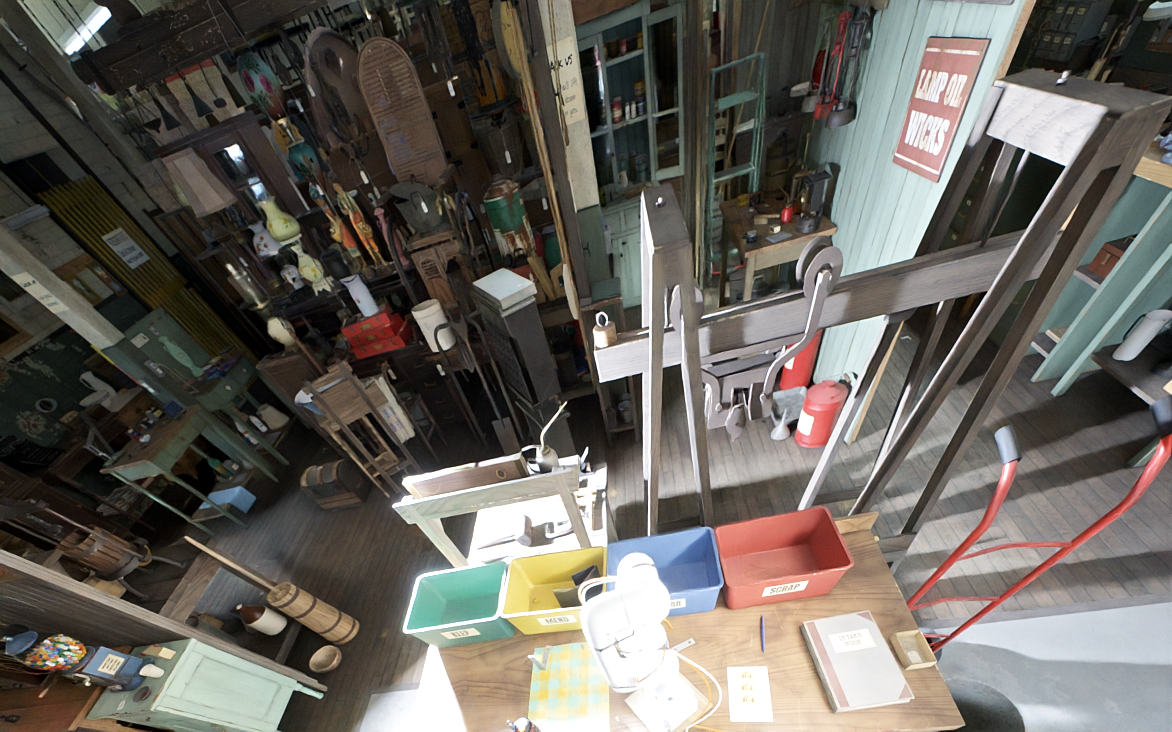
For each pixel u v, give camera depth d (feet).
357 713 7.576
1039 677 5.470
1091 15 7.657
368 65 7.148
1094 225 2.576
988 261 3.263
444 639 4.009
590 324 8.002
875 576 3.581
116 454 9.970
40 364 11.851
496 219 8.287
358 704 7.680
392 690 7.676
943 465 4.341
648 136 11.361
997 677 5.580
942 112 5.005
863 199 6.909
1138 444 7.004
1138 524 6.273
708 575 3.911
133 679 5.495
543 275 8.709
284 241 9.009
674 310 3.469
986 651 5.785
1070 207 2.496
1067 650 5.569
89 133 13.491
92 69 6.955
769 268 13.407
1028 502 6.876
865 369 4.579
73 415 12.104
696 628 3.693
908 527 5.229
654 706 3.068
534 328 7.466
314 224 9.481
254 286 13.295
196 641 5.865
